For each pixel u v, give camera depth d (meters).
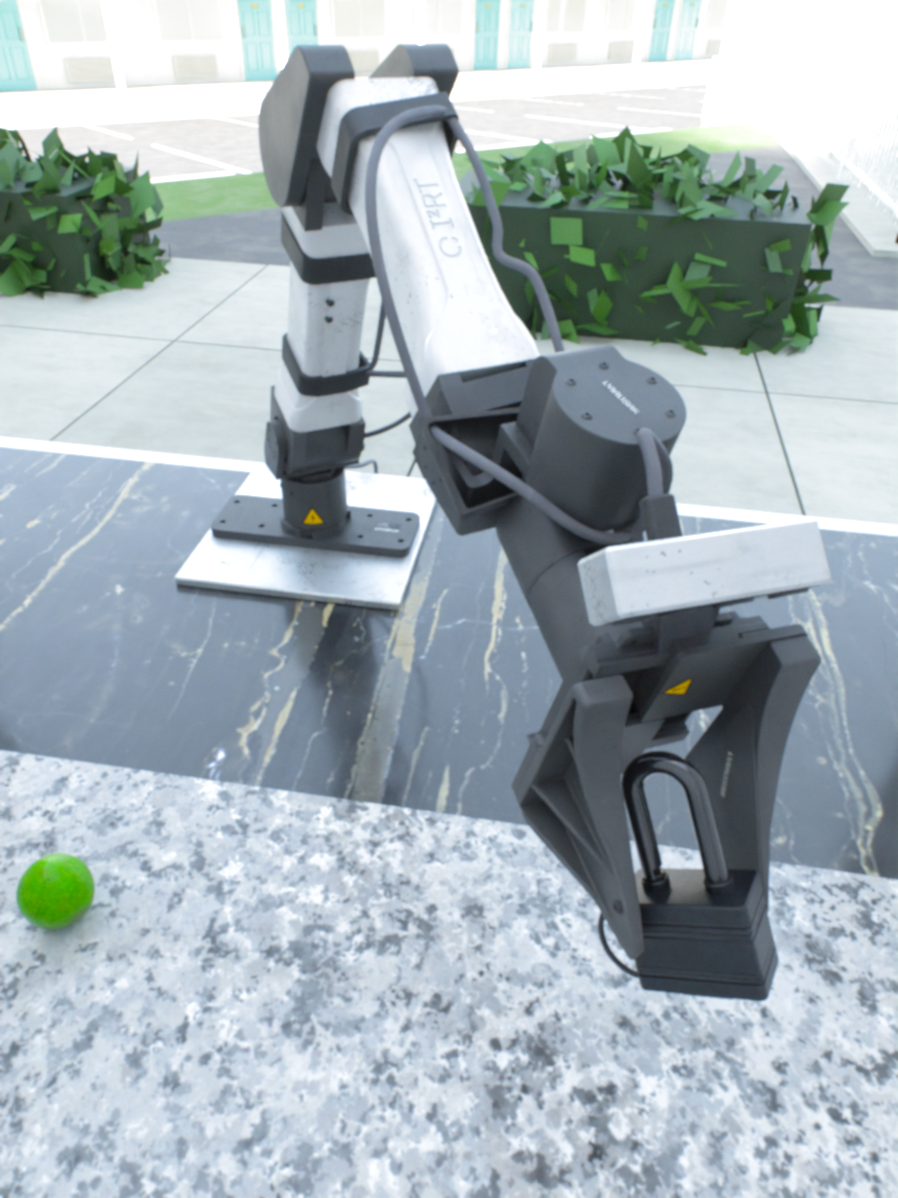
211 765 0.617
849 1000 0.486
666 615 0.306
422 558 0.838
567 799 0.368
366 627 0.749
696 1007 0.480
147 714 0.657
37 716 0.653
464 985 0.487
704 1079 0.449
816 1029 0.472
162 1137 0.422
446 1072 0.449
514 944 0.508
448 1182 0.409
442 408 0.433
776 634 0.342
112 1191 0.403
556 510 0.369
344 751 0.631
